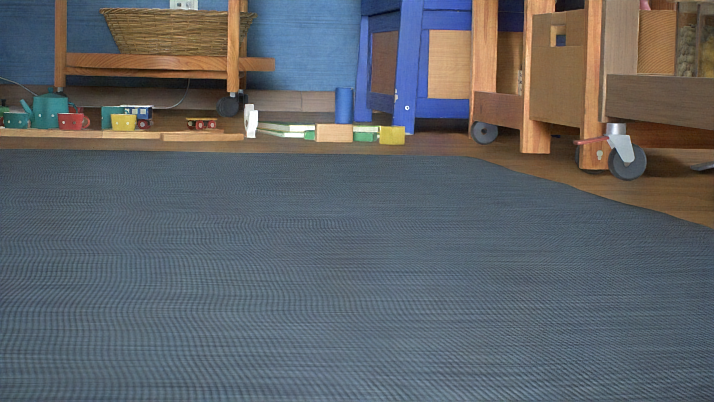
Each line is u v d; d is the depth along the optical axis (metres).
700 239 1.387
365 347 0.849
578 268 1.204
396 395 0.728
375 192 1.864
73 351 0.817
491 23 3.166
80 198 1.693
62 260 1.179
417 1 3.509
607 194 2.001
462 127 4.025
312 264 1.191
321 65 4.989
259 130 3.471
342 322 0.929
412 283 1.101
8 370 0.764
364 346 0.852
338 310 0.974
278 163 2.345
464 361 0.816
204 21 4.434
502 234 1.432
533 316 0.968
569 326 0.934
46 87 4.896
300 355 0.822
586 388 0.754
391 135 3.081
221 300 1.002
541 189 1.908
